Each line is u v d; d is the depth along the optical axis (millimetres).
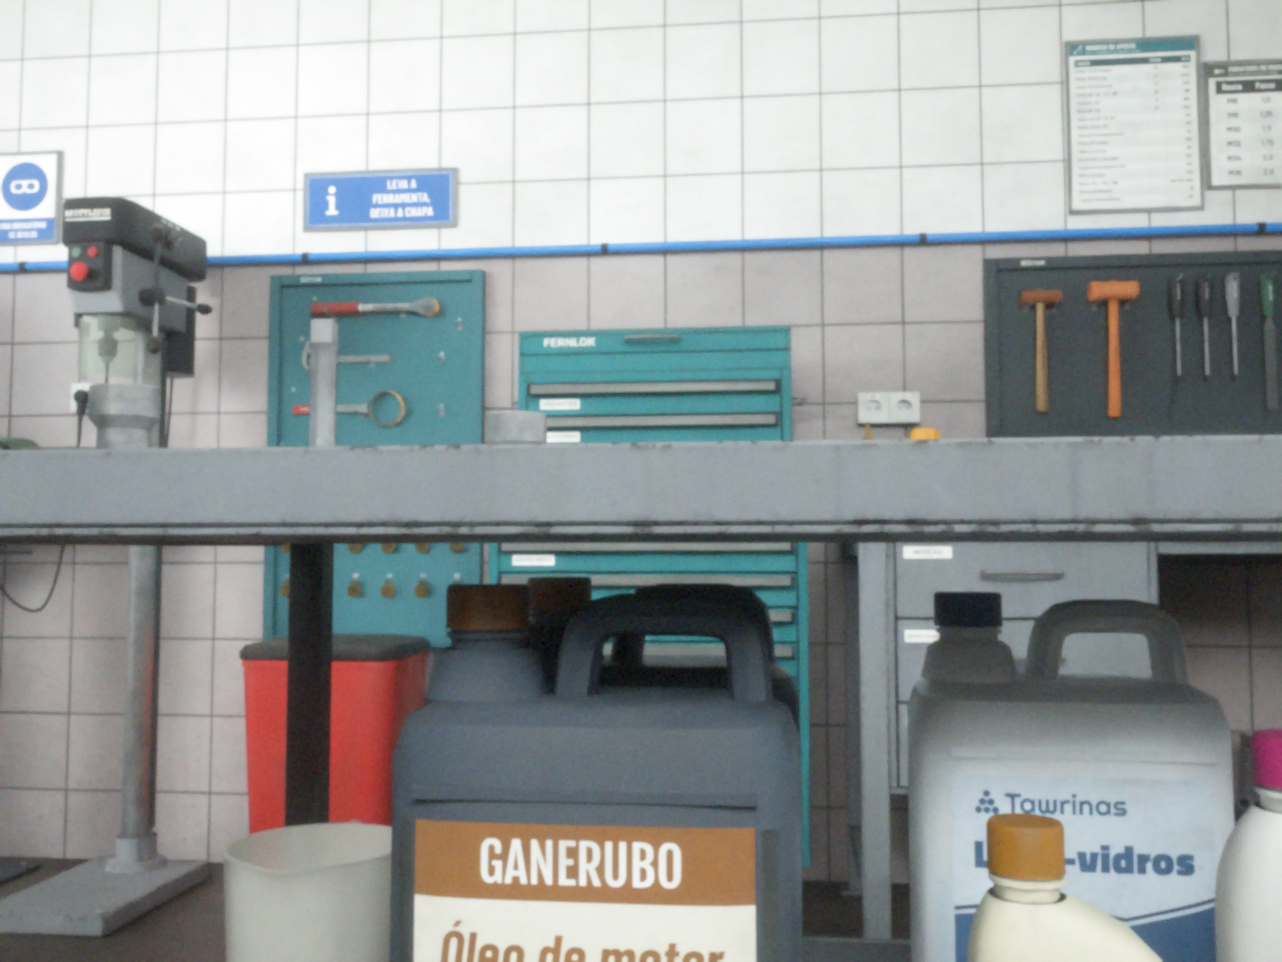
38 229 3223
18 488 527
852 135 2994
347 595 3047
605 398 2650
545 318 3053
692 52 3056
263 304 3144
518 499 500
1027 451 478
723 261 3010
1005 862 530
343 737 2637
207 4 3221
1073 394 2873
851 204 2982
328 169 3149
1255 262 2834
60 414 3189
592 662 597
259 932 675
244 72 3195
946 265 2945
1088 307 2883
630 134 3060
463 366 3053
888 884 2201
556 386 2635
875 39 3004
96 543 800
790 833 541
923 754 731
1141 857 690
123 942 2430
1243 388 2829
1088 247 2908
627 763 535
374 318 3089
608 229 3050
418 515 505
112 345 2740
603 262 3046
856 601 2812
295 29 3186
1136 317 2868
